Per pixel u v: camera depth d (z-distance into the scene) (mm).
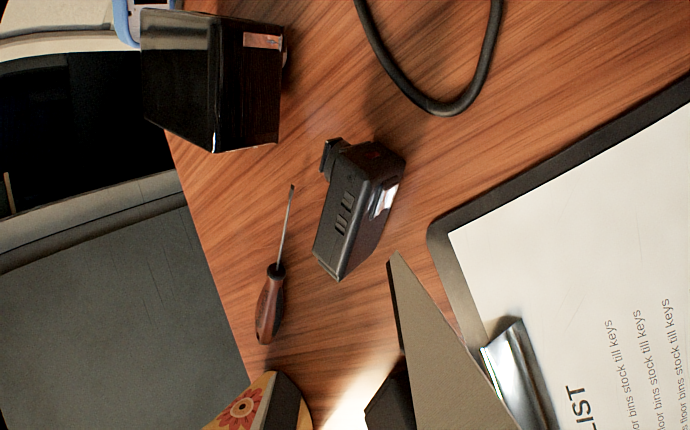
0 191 1056
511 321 200
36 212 1110
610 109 152
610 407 174
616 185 154
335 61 237
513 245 190
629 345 163
